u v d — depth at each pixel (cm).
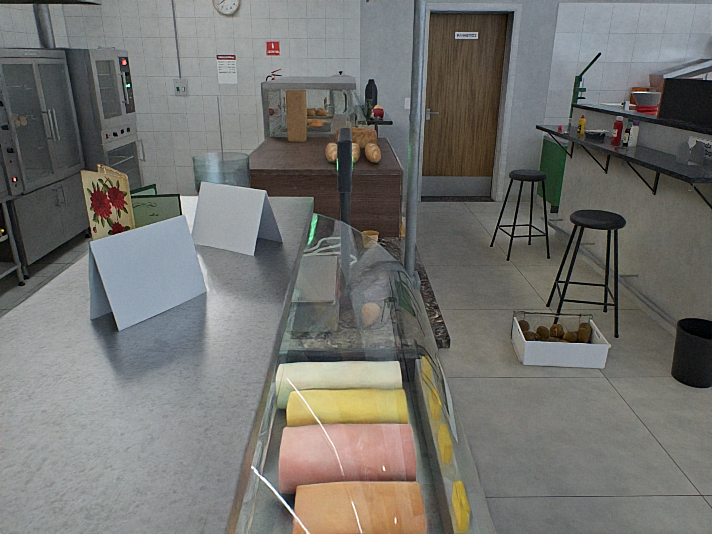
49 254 472.9
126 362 57.0
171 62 599.2
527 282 420.0
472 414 262.0
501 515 203.6
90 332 63.3
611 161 417.6
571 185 492.8
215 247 92.1
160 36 589.6
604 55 604.6
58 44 570.0
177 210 91.6
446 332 147.8
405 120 626.3
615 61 607.1
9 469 42.0
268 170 219.2
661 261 350.8
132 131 567.4
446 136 654.6
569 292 402.2
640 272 376.1
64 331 63.5
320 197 223.6
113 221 75.9
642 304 373.5
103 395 51.4
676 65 609.8
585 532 196.5
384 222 227.9
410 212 134.5
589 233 455.9
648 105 438.2
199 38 591.0
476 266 452.2
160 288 68.3
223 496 39.6
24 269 416.4
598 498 211.9
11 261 410.0
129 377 54.4
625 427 253.4
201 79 606.2
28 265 447.9
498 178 652.3
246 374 55.0
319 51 597.9
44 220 433.4
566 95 619.3
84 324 65.2
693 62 599.9
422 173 670.2
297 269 87.8
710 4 587.9
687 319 294.3
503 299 389.5
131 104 560.8
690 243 320.9
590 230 454.0
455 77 630.6
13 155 393.4
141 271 66.3
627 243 393.6
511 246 463.7
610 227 318.6
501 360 309.7
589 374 296.4
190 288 72.2
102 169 78.3
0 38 475.2
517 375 294.9
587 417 260.3
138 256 66.1
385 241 222.3
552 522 200.7
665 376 295.0
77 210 486.0
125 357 58.0
